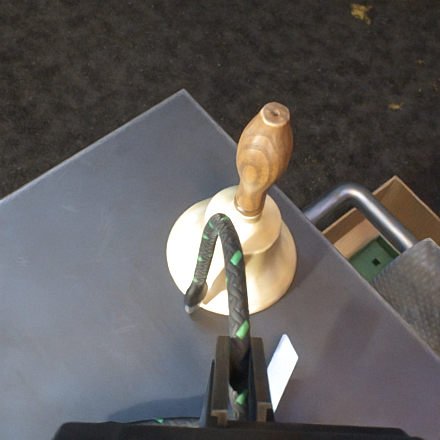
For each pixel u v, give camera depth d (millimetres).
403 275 537
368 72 1631
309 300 450
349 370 432
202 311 438
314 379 427
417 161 1537
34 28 1581
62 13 1609
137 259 449
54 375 411
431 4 1748
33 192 462
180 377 419
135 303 436
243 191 371
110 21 1614
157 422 395
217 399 209
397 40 1684
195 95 1549
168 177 478
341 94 1595
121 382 414
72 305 431
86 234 453
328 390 425
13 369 410
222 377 229
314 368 430
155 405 410
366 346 440
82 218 457
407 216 1372
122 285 440
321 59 1633
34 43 1563
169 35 1615
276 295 442
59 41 1573
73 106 1502
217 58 1601
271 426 204
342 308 450
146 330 429
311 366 431
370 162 1522
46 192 463
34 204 458
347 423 418
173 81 1559
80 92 1520
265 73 1597
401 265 531
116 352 421
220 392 215
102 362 418
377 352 439
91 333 425
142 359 421
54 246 447
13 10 1597
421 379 435
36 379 409
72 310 430
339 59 1639
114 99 1521
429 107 1606
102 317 430
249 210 383
